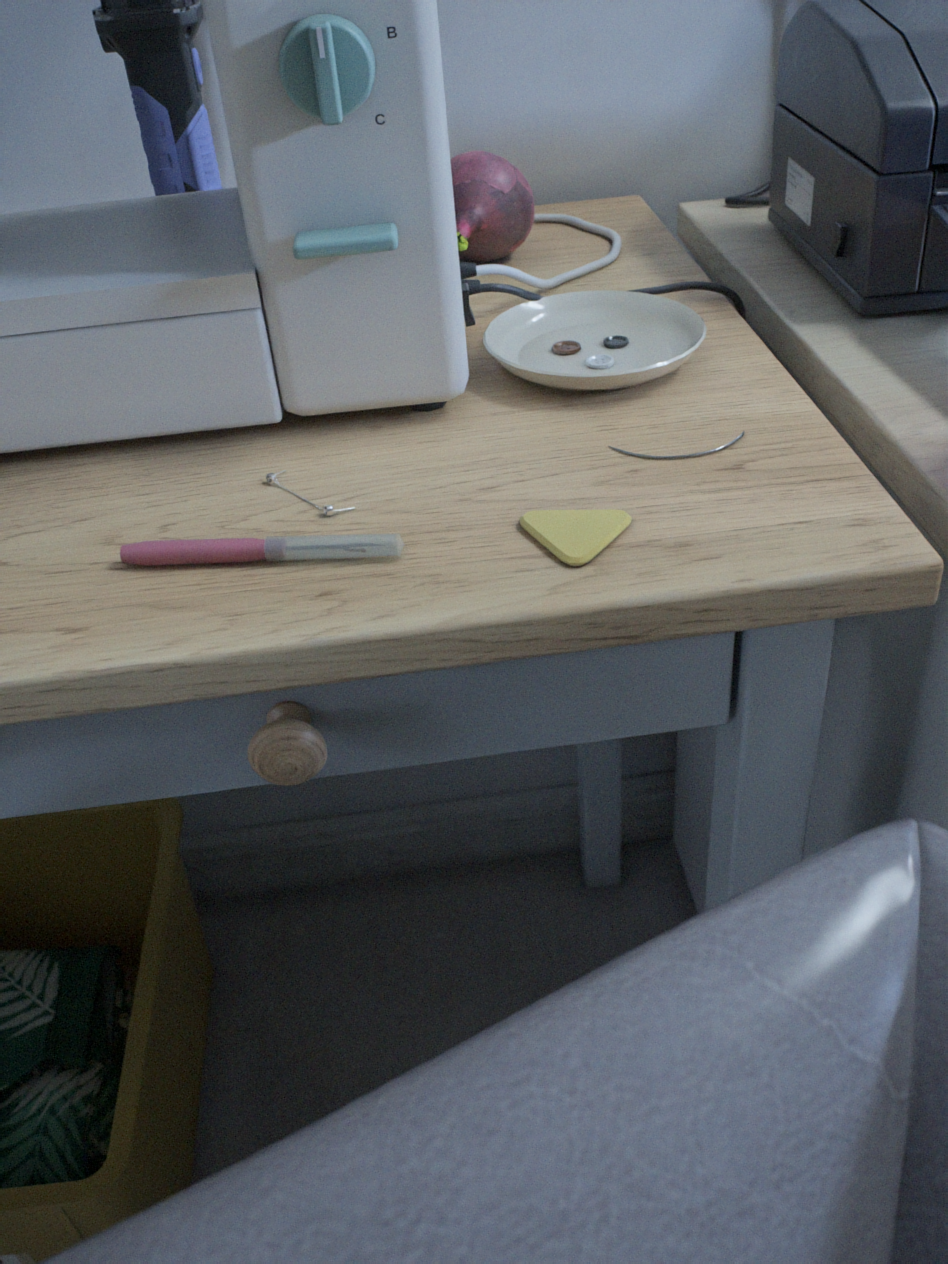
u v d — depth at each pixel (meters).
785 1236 0.304
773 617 0.462
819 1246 0.307
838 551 0.466
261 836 1.279
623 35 0.844
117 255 0.576
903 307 0.675
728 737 0.567
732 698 0.550
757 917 0.351
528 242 0.818
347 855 1.305
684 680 0.526
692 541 0.480
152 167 0.714
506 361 0.601
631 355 0.629
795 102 0.744
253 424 0.582
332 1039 1.158
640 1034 0.323
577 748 1.210
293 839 1.285
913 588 0.461
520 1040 0.323
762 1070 0.322
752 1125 0.314
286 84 0.476
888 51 0.631
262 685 0.453
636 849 1.336
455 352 0.570
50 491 0.561
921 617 0.579
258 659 0.445
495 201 0.744
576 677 0.518
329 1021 1.176
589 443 0.559
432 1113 0.306
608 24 0.838
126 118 0.838
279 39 0.477
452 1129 0.303
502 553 0.484
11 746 0.504
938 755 0.579
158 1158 0.938
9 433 0.573
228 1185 0.295
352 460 0.563
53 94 0.822
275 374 0.573
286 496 0.538
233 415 0.578
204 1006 1.171
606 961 1.211
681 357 0.590
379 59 0.485
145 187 0.869
